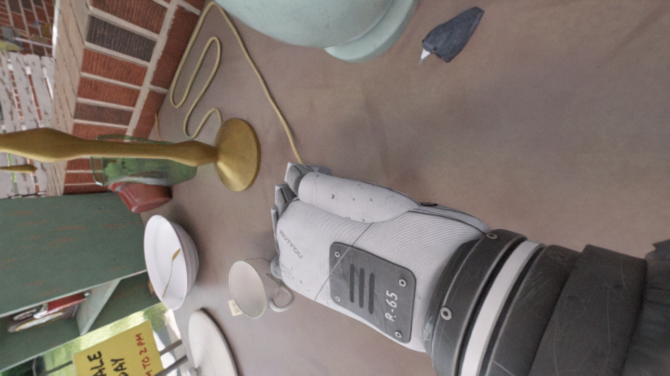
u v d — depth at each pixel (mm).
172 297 542
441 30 181
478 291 61
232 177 388
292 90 324
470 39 204
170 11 426
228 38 393
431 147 230
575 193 176
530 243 69
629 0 154
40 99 1362
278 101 341
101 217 695
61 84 538
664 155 152
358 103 270
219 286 484
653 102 152
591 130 169
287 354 382
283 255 126
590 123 169
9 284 516
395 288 82
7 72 1339
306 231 109
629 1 154
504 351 53
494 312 57
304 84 311
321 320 333
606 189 167
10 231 558
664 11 147
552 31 175
